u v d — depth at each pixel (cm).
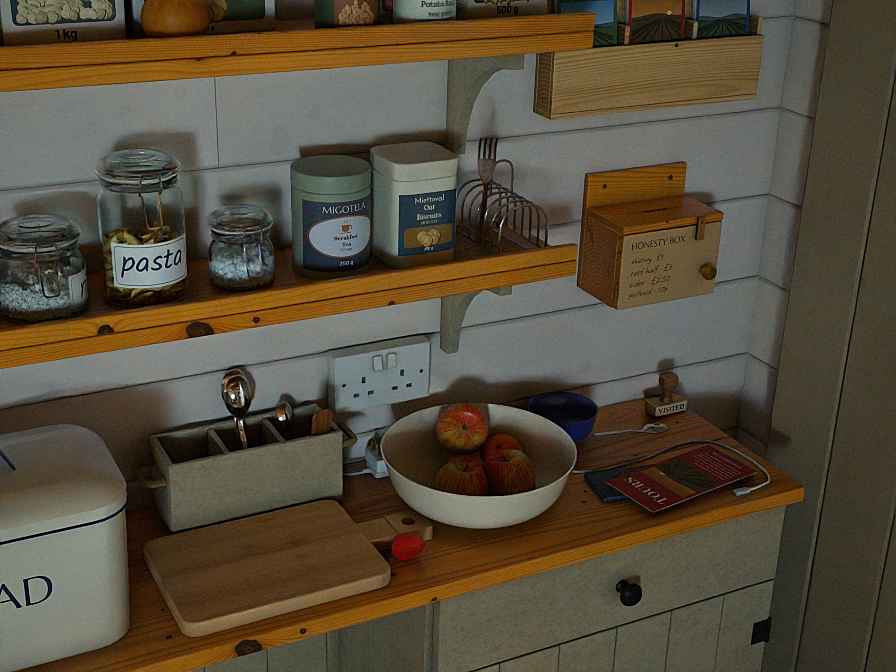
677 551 180.6
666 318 207.5
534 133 183.3
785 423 205.4
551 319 196.6
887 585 190.7
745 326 216.4
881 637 193.6
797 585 209.0
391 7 155.9
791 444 204.8
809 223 193.2
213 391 174.3
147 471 174.4
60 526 138.3
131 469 168.1
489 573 163.6
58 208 155.5
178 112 157.9
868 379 187.3
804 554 206.2
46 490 140.4
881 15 174.4
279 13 159.2
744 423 222.8
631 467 187.7
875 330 184.5
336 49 142.9
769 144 203.9
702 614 188.2
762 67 197.5
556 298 195.7
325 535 166.7
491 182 169.8
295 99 164.3
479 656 170.3
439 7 149.1
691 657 190.6
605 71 178.4
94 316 141.8
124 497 143.1
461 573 163.1
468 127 177.6
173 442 171.9
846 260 187.4
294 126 165.6
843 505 196.4
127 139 156.2
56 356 141.0
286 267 163.8
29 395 162.6
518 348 195.8
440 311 186.7
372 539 166.2
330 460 174.0
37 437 151.3
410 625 171.2
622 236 183.2
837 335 191.5
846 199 185.5
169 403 172.0
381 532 167.7
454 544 169.2
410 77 170.6
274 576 157.9
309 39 140.9
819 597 204.9
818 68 193.4
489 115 178.4
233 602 152.8
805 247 194.8
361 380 180.9
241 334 173.2
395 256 163.6
